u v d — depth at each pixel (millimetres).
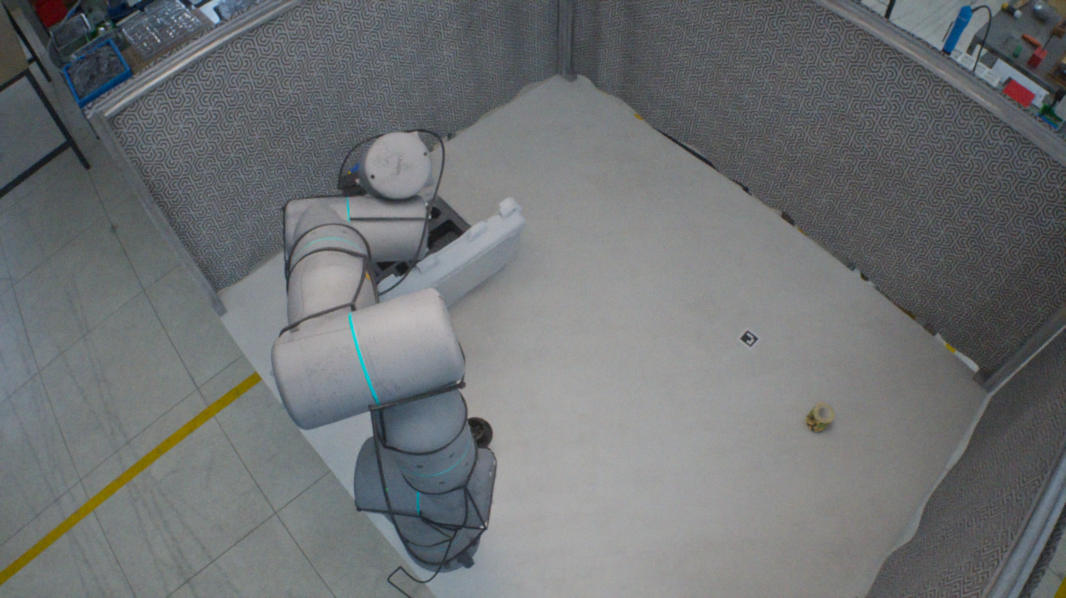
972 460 1207
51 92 3342
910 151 1308
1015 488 872
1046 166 1055
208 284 1528
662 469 1384
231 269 1602
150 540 1991
